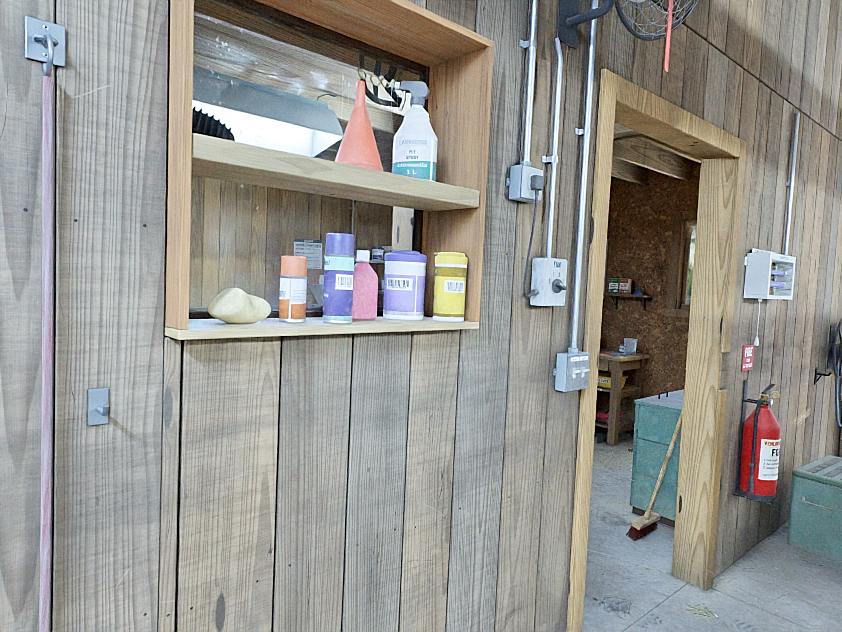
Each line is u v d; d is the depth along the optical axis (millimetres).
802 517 3196
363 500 1322
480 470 1592
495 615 1689
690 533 2780
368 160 1245
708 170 2706
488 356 1578
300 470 1204
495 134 1530
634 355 5277
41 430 869
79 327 913
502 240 1581
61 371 901
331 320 1212
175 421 1024
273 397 1149
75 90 885
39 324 877
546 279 1642
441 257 1404
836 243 3858
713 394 2695
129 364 966
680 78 2204
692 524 2773
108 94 916
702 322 2730
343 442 1272
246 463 1121
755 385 3019
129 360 966
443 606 1532
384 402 1343
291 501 1196
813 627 2468
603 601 2587
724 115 2503
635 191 5503
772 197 2976
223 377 1076
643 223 5445
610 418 5144
